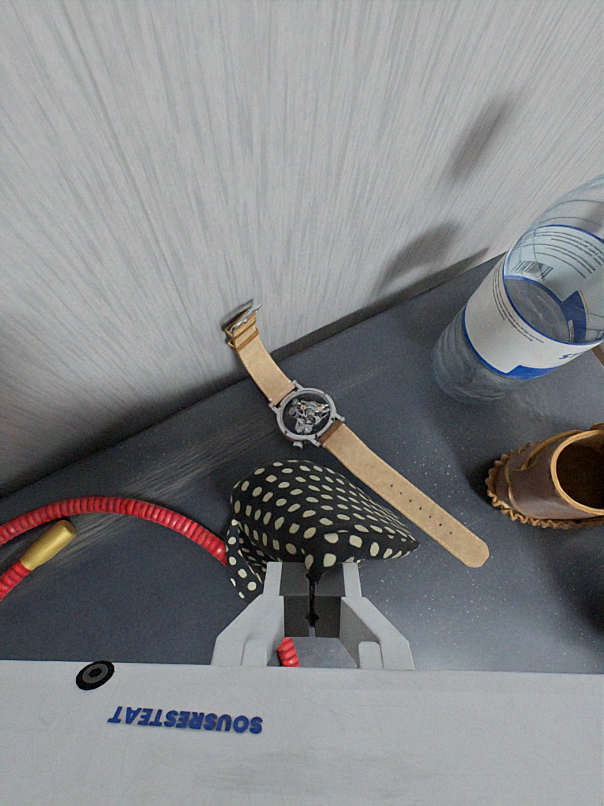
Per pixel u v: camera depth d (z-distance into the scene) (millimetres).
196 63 121
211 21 114
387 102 169
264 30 122
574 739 88
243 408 305
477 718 92
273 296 263
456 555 240
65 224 146
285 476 200
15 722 92
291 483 194
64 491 284
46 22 97
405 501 258
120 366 246
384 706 94
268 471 205
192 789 81
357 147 183
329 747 87
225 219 182
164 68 118
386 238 269
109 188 142
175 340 251
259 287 245
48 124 116
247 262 218
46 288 167
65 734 90
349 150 182
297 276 256
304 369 314
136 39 109
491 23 160
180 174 151
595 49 205
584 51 203
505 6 157
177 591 272
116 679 101
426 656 269
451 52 163
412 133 193
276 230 206
